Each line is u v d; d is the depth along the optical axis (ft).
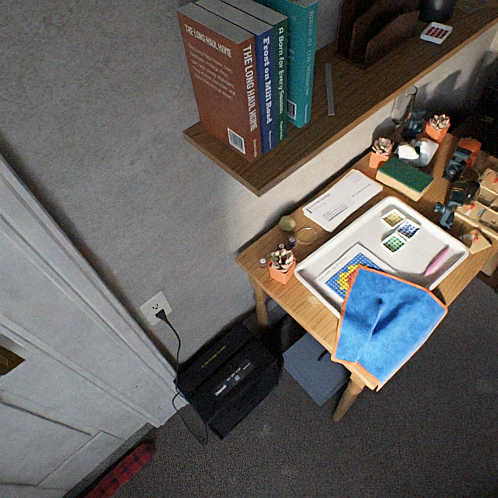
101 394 3.821
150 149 2.264
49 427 3.564
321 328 3.179
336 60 2.666
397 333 3.073
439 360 5.365
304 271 3.472
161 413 4.841
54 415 3.542
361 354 3.024
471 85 5.563
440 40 2.679
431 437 4.845
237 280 4.143
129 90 1.946
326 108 2.386
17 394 2.939
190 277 3.442
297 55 1.950
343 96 2.442
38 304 2.327
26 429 3.331
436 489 4.541
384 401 5.111
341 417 4.735
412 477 4.621
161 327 3.630
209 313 4.162
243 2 1.795
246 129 1.971
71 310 2.559
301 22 1.803
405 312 3.129
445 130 4.156
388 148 3.974
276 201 3.680
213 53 1.781
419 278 3.368
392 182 3.918
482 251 3.497
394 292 3.283
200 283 3.631
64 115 1.798
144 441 5.009
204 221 3.072
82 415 3.815
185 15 1.766
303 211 3.870
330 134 2.253
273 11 1.732
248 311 4.915
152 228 2.697
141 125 2.121
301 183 3.806
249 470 4.759
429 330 3.144
